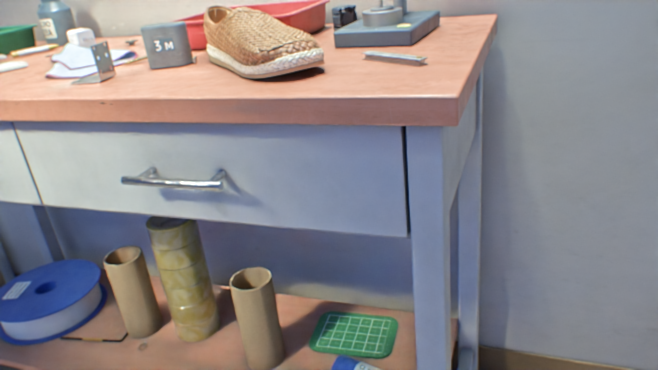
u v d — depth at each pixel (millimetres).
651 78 888
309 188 642
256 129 631
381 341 1110
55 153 770
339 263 1295
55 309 1227
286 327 1189
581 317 1130
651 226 995
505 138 1019
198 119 617
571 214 1039
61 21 1146
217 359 1118
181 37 769
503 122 1007
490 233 1118
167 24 763
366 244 1242
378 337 1122
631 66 891
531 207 1061
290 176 644
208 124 652
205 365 1106
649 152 940
